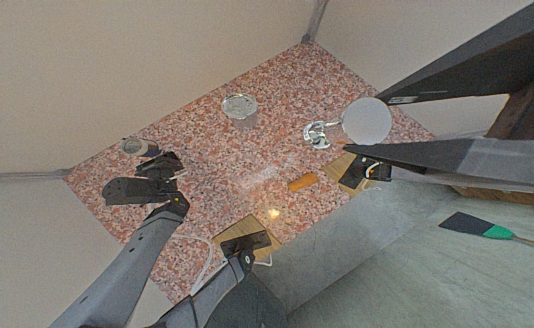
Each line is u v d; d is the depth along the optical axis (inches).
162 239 8.00
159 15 10.42
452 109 16.27
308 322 41.72
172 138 19.62
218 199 18.56
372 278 43.14
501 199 39.80
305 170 19.14
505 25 2.39
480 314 27.40
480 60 2.71
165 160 13.17
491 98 13.54
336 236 50.53
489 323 26.04
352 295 41.92
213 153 19.37
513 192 36.38
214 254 17.66
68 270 13.12
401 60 16.15
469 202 48.21
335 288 46.33
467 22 11.36
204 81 18.31
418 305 32.89
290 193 18.72
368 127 5.85
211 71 17.50
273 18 15.70
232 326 28.96
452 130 17.87
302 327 41.39
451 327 27.83
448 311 29.79
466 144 2.33
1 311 9.62
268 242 16.90
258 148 19.50
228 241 16.89
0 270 10.73
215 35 13.90
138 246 6.99
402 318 32.40
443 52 13.46
